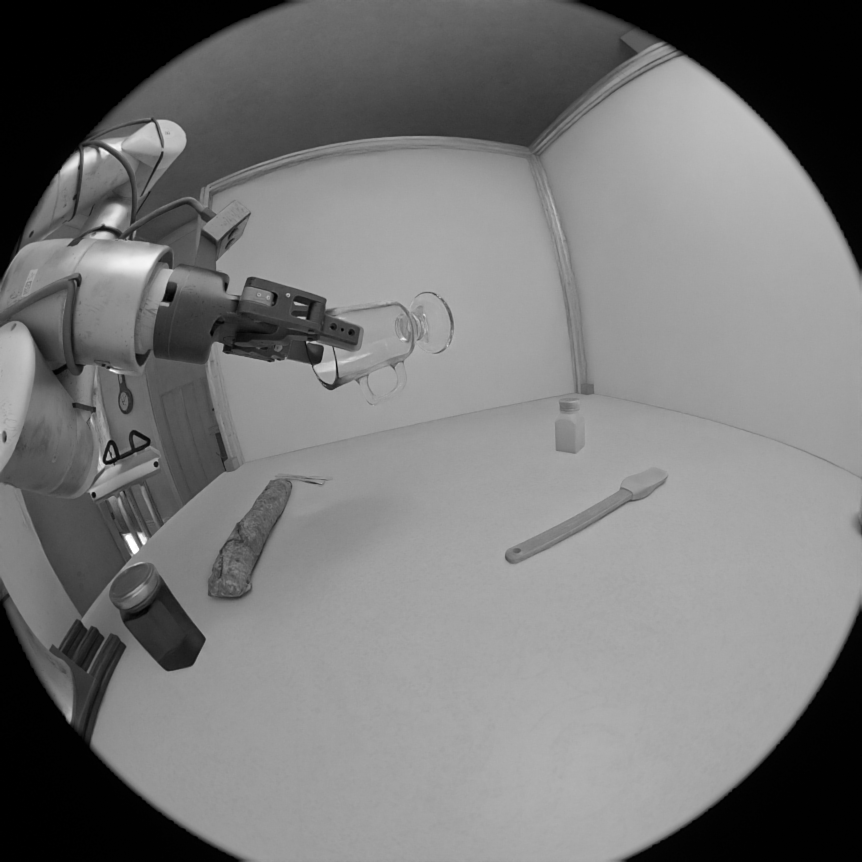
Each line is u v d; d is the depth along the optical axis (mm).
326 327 192
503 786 68
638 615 159
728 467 291
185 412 1595
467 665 164
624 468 391
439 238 782
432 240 780
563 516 318
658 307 563
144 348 132
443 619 211
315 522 404
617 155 410
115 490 497
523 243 834
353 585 266
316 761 87
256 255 674
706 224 299
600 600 189
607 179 503
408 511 401
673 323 531
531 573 244
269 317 147
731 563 151
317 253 721
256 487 588
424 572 274
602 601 187
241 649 176
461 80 640
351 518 404
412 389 893
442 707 132
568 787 55
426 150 671
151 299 109
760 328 277
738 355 361
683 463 351
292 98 559
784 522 139
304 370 809
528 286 879
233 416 789
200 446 1689
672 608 148
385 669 167
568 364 983
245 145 787
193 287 128
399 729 117
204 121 400
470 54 413
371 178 676
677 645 116
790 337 200
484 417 858
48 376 54
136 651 125
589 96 290
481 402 950
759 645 63
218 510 484
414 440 744
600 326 821
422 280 811
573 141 513
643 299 605
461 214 770
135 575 139
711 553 176
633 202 471
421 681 155
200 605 224
